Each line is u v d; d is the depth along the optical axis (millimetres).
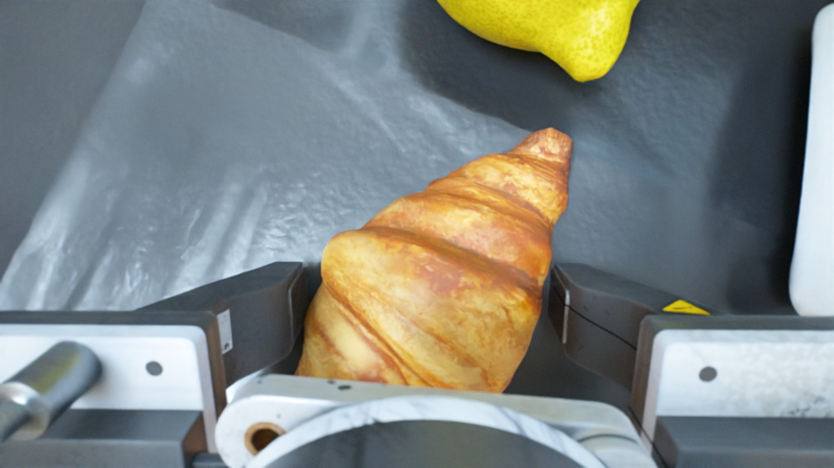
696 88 179
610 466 62
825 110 151
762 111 178
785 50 181
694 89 179
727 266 171
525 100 181
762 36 181
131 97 186
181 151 184
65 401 77
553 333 169
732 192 174
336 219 178
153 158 184
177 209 181
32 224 180
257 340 135
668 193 172
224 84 187
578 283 137
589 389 166
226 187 181
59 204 181
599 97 180
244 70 187
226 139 184
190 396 86
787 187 174
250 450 68
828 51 154
